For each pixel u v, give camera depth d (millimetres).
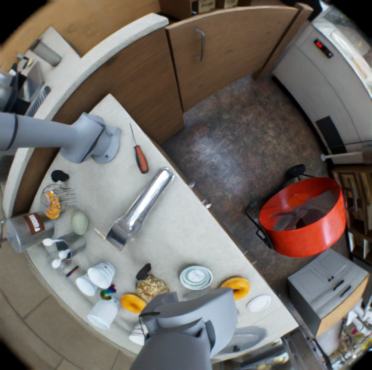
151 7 747
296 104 1080
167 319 105
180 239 385
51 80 349
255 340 431
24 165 268
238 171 1233
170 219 379
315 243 564
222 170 1238
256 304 401
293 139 1163
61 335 214
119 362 283
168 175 333
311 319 769
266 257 1322
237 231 1299
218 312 128
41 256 382
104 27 746
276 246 799
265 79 1092
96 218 390
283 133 1163
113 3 446
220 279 397
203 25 277
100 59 217
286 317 421
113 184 374
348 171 829
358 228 976
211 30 315
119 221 301
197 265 393
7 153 260
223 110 1170
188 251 388
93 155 349
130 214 307
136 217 312
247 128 1180
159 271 401
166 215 378
